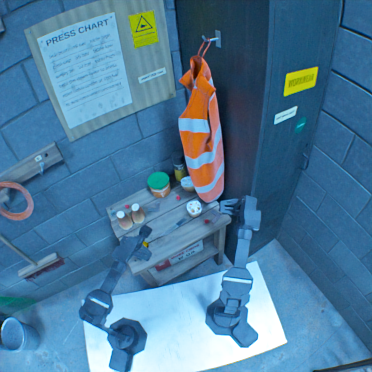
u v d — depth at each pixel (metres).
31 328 1.326
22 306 1.367
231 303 0.674
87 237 1.403
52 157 0.899
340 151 0.909
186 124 0.862
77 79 0.776
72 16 0.596
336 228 1.123
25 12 0.492
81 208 1.229
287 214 1.526
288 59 0.587
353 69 0.653
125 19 0.710
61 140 0.921
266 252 1.755
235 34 0.596
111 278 0.769
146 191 1.374
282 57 0.570
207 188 1.068
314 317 1.354
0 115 0.674
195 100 0.781
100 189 1.222
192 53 0.858
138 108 1.022
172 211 1.269
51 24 0.573
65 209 1.165
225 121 0.910
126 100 0.961
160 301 1.088
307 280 1.552
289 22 0.492
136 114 1.057
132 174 1.281
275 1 0.427
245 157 0.905
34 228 1.113
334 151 0.943
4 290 1.243
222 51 0.695
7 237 1.027
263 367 1.182
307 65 0.646
